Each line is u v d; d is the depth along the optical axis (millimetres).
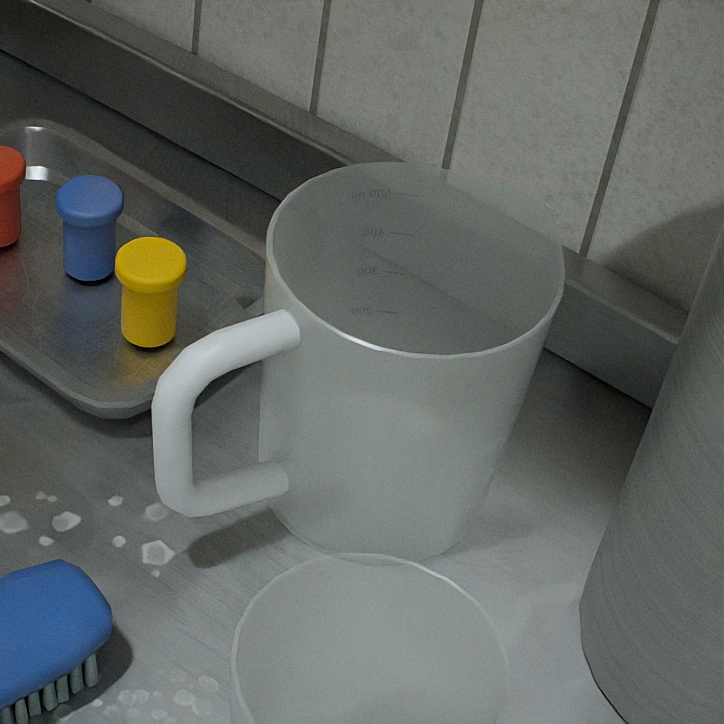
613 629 440
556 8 509
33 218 589
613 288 544
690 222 525
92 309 554
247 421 524
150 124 639
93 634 416
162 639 451
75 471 496
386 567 484
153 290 515
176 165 629
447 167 583
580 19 505
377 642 461
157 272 515
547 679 459
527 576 489
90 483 493
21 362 522
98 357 536
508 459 527
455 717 444
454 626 470
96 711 428
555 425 543
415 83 568
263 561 479
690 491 386
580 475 526
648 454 414
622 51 502
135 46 622
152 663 443
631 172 529
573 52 515
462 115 563
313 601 470
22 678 400
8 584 421
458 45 545
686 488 387
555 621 476
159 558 474
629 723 446
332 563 482
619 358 549
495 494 514
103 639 420
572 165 544
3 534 471
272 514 494
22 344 506
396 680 451
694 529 389
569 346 562
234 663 448
